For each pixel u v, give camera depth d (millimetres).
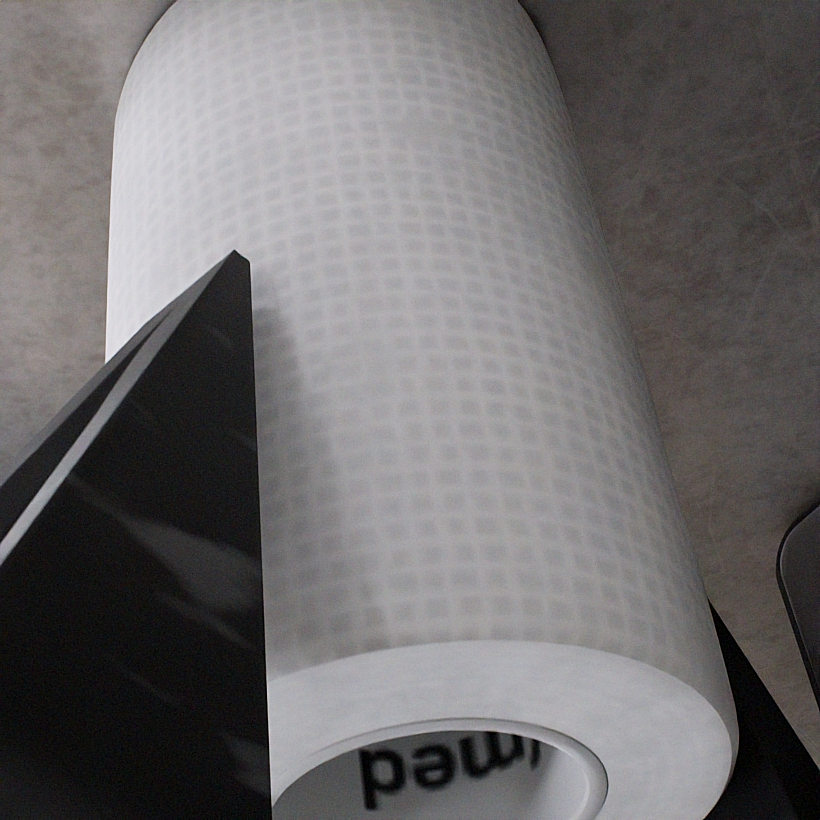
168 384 93
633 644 100
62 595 73
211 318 104
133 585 77
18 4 147
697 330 190
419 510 101
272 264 117
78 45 151
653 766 110
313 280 115
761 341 193
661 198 174
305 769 105
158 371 94
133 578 78
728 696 108
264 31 135
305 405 108
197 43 139
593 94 162
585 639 98
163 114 136
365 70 130
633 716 105
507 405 108
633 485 110
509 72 138
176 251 125
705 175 172
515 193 126
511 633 96
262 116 129
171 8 146
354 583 98
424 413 106
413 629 96
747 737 125
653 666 101
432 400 107
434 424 106
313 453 105
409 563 98
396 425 106
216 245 122
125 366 107
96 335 179
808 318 191
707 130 167
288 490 104
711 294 186
